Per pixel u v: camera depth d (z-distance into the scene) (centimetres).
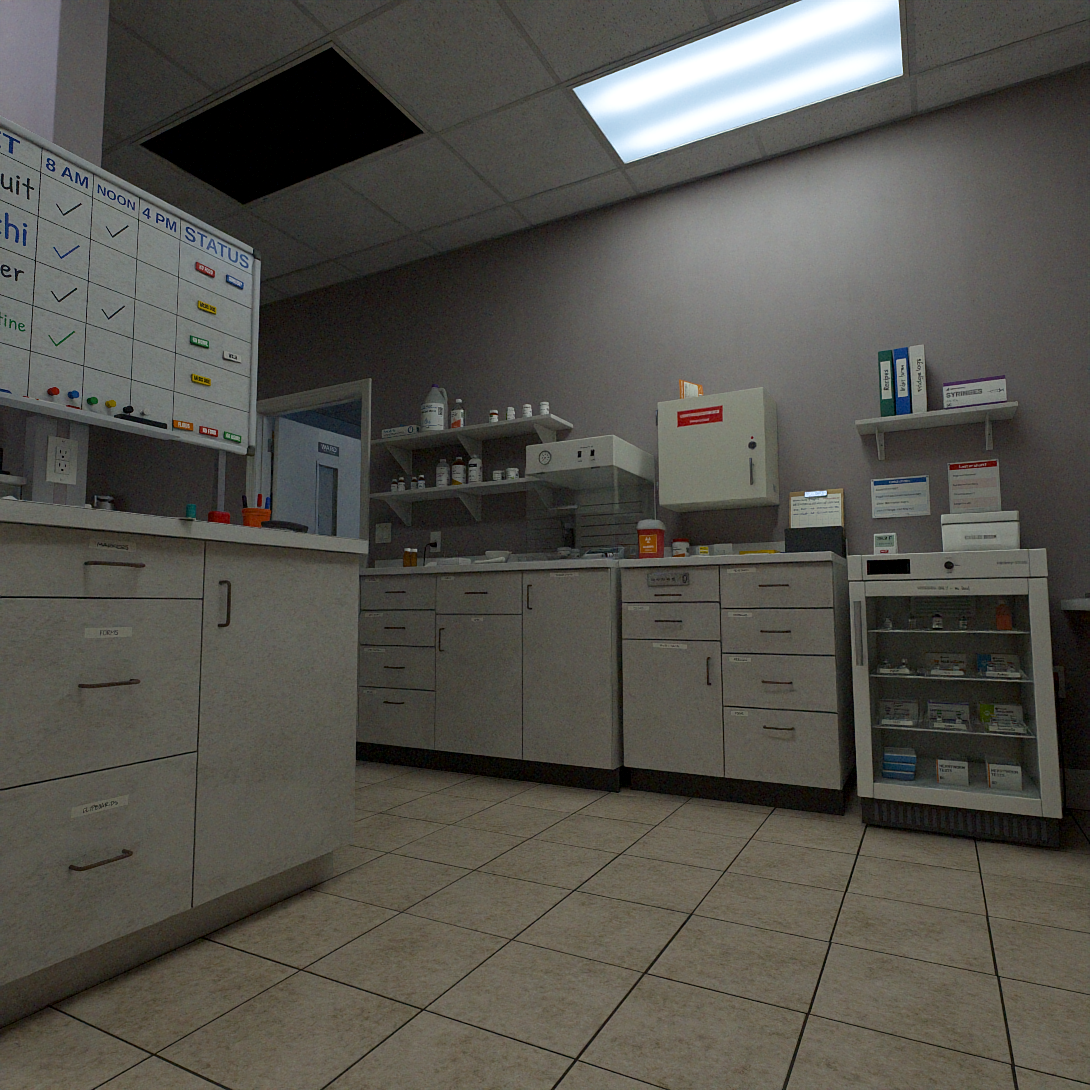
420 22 250.3
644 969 144.4
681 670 273.2
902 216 298.2
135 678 142.2
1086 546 260.6
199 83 278.7
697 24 251.7
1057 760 210.9
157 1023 126.4
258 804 166.3
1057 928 161.7
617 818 247.8
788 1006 130.7
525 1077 111.4
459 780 303.6
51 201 173.1
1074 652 260.0
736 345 327.6
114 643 138.9
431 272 416.3
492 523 383.5
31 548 126.8
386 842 223.6
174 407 199.1
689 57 267.0
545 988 137.4
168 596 149.1
